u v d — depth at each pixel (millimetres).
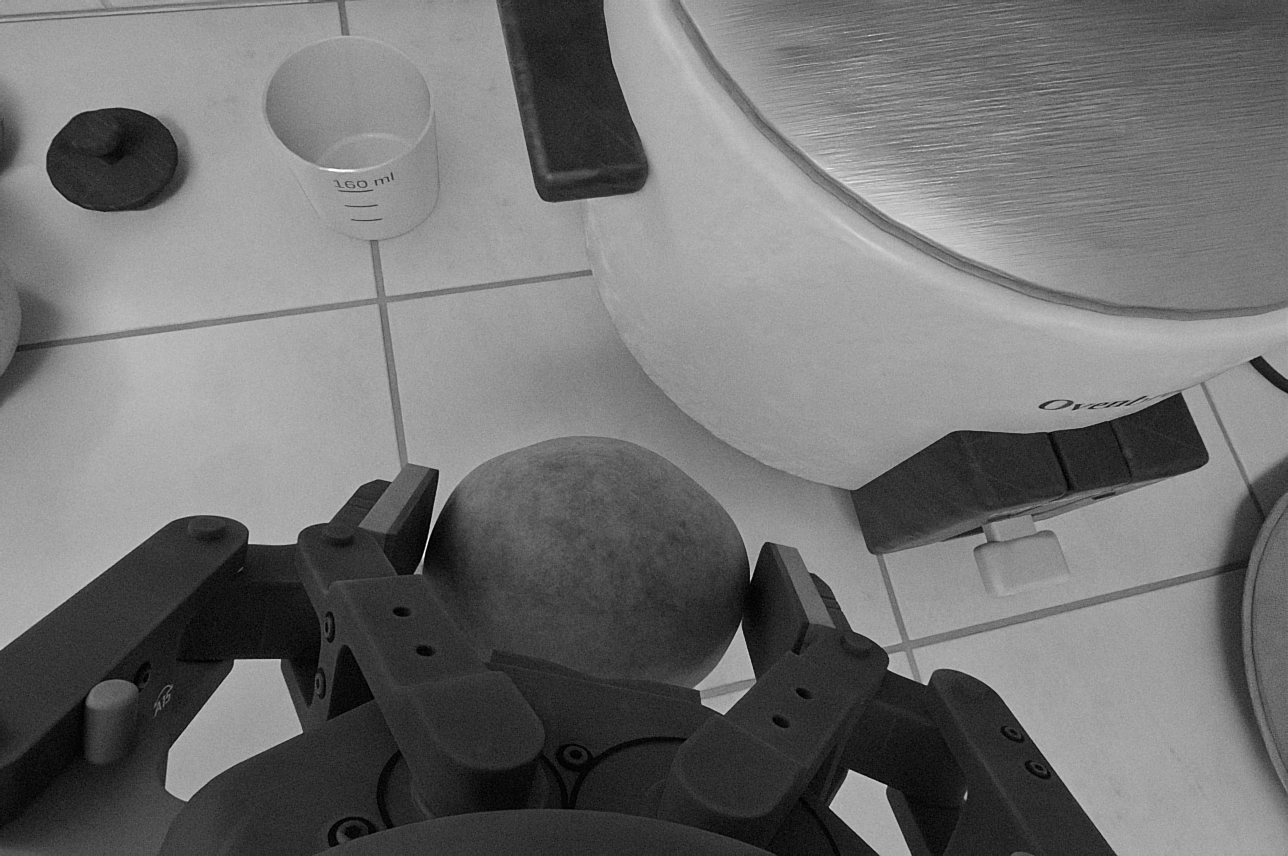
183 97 389
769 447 313
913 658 347
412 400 354
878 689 135
